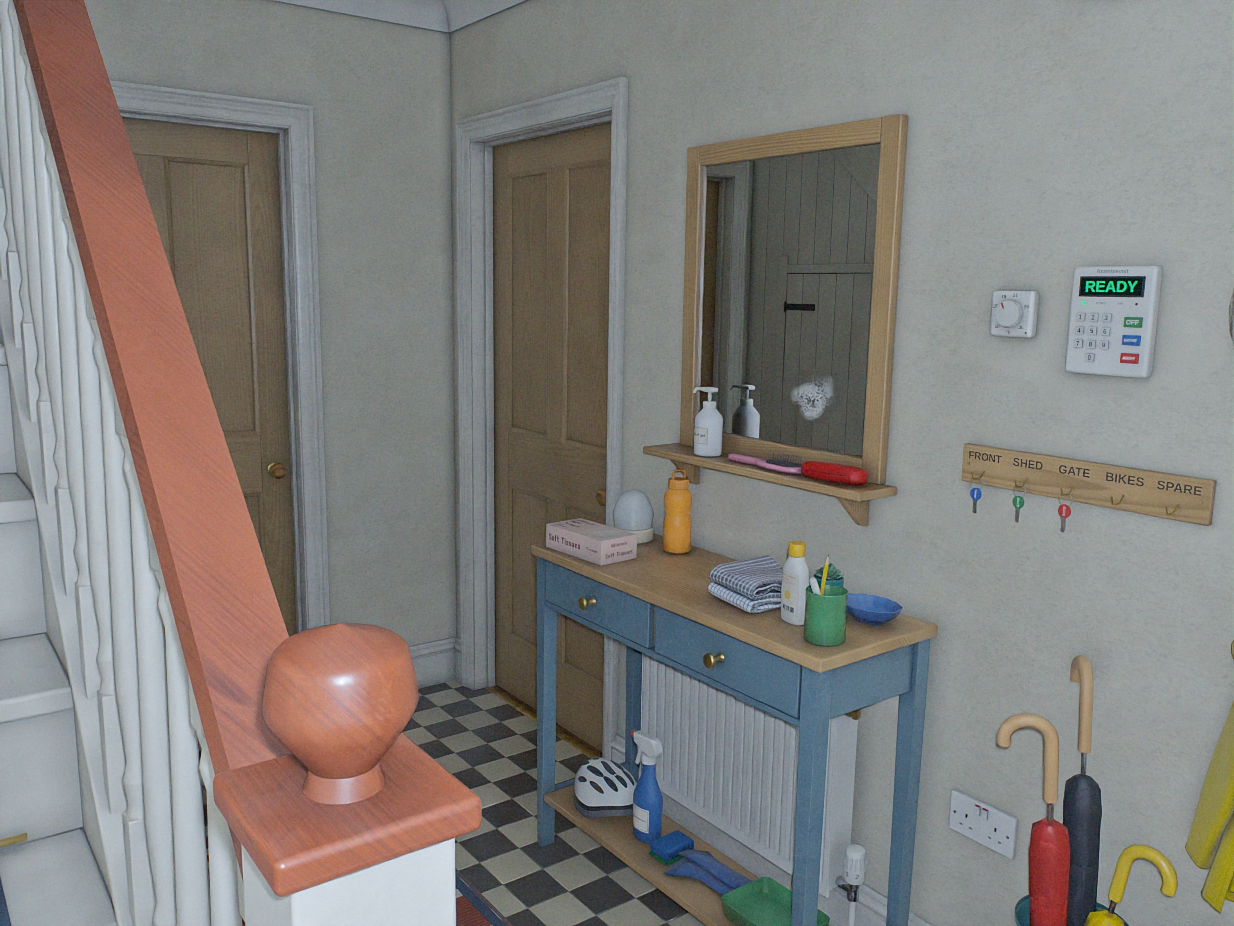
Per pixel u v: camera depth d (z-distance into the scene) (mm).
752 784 2397
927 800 2118
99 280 835
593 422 3150
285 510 3462
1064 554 1822
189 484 744
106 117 972
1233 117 1538
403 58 3401
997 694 1960
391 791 538
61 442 1252
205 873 878
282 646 523
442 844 535
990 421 1920
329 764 514
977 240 1909
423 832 514
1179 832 1699
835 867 2231
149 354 807
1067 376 1789
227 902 779
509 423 3555
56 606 1264
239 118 3106
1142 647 1722
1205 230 1584
